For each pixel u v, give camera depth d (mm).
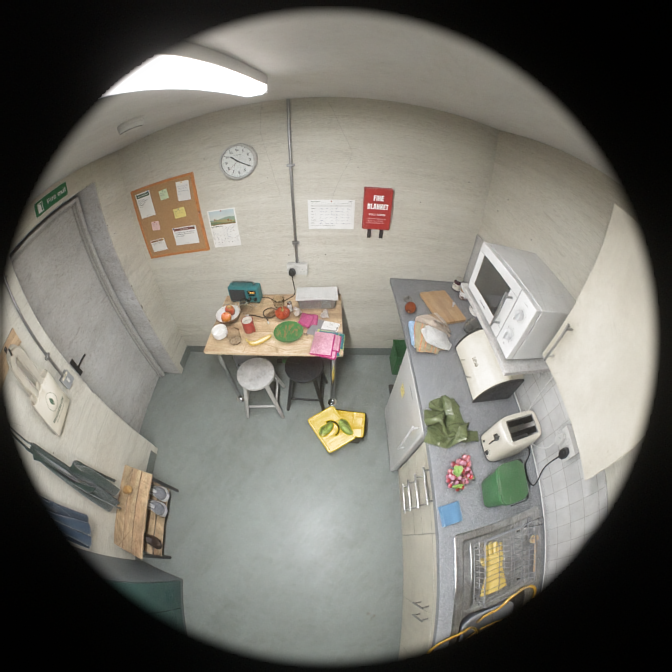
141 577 699
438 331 1425
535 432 855
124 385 1771
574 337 539
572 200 630
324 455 1908
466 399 1216
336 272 1910
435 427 1116
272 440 1986
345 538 1447
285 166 1327
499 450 890
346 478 1776
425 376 1324
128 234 1443
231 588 1088
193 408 2148
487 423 1110
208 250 1743
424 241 1689
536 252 995
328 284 1991
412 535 1147
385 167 1321
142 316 1816
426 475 1127
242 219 1582
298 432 2042
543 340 762
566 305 688
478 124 998
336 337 1706
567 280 789
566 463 682
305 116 1087
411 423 1371
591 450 388
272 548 1375
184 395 2236
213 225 1595
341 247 1755
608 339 385
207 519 1476
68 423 865
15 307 468
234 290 1890
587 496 461
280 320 1851
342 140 1205
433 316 1583
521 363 845
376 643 737
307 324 1786
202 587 1039
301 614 982
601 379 405
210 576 1131
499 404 1178
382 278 1940
